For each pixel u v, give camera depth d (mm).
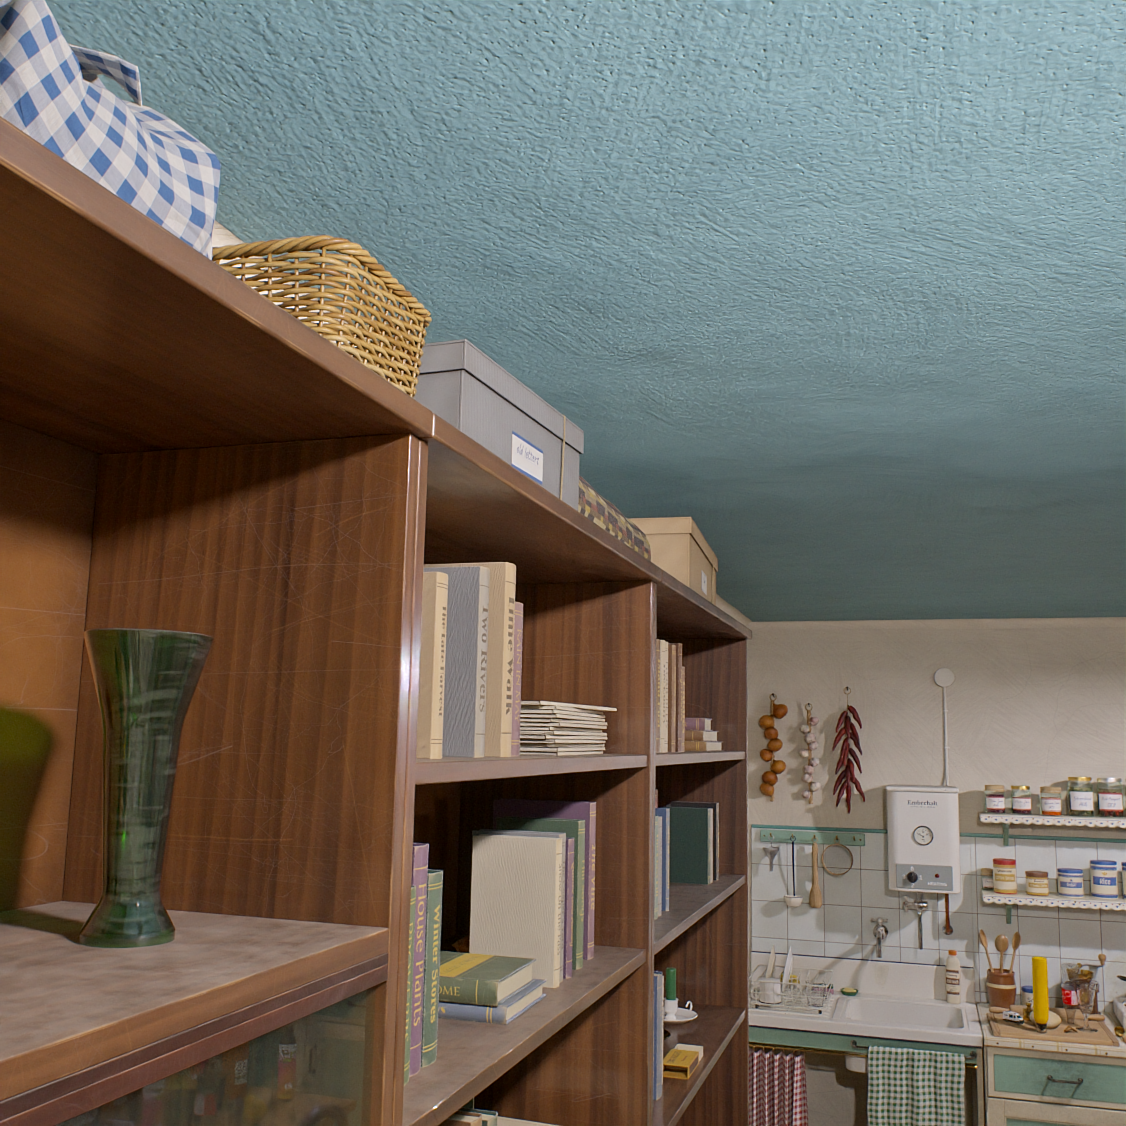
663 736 2000
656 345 1484
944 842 4295
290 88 907
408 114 942
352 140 985
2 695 877
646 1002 1612
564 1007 1261
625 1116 1596
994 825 4480
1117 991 4251
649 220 1126
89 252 569
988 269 1224
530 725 1402
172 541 951
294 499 920
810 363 1541
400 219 1135
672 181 1046
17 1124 488
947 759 4562
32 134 580
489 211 1114
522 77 885
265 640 908
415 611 896
